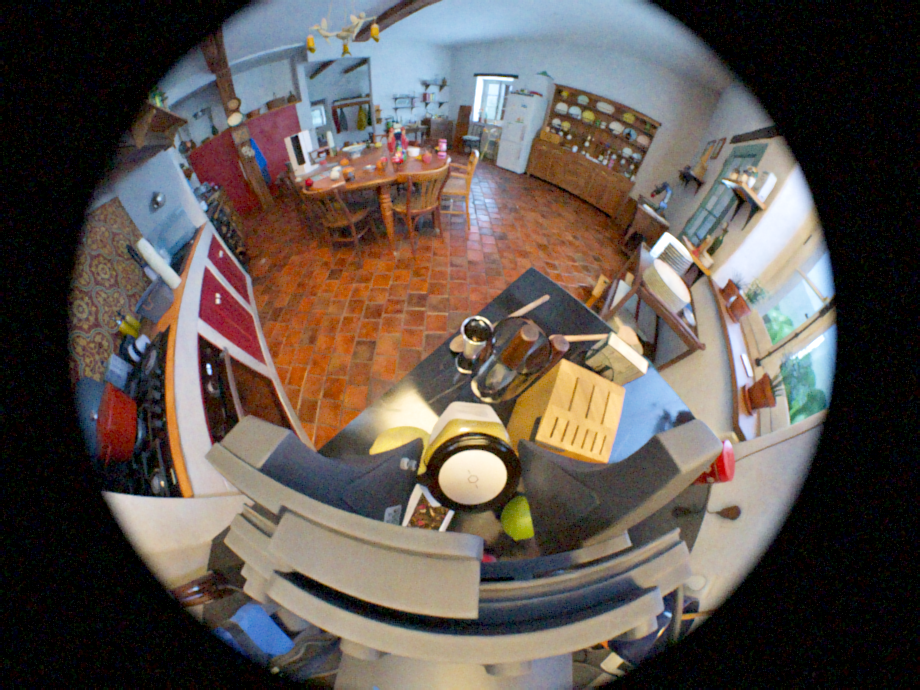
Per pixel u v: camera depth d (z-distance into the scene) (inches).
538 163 124.94
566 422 7.61
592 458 6.91
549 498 2.54
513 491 4.05
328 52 42.48
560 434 7.43
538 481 3.14
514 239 81.55
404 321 56.60
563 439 7.34
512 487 4.02
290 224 86.03
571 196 127.53
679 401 13.07
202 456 9.52
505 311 17.32
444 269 68.49
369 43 50.58
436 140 65.45
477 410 6.43
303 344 50.86
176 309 15.05
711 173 24.94
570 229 93.76
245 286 54.85
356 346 51.73
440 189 57.03
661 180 74.61
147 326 12.33
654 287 24.19
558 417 7.74
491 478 4.08
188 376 13.39
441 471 4.14
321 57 43.36
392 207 57.30
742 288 14.59
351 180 43.45
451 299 61.53
